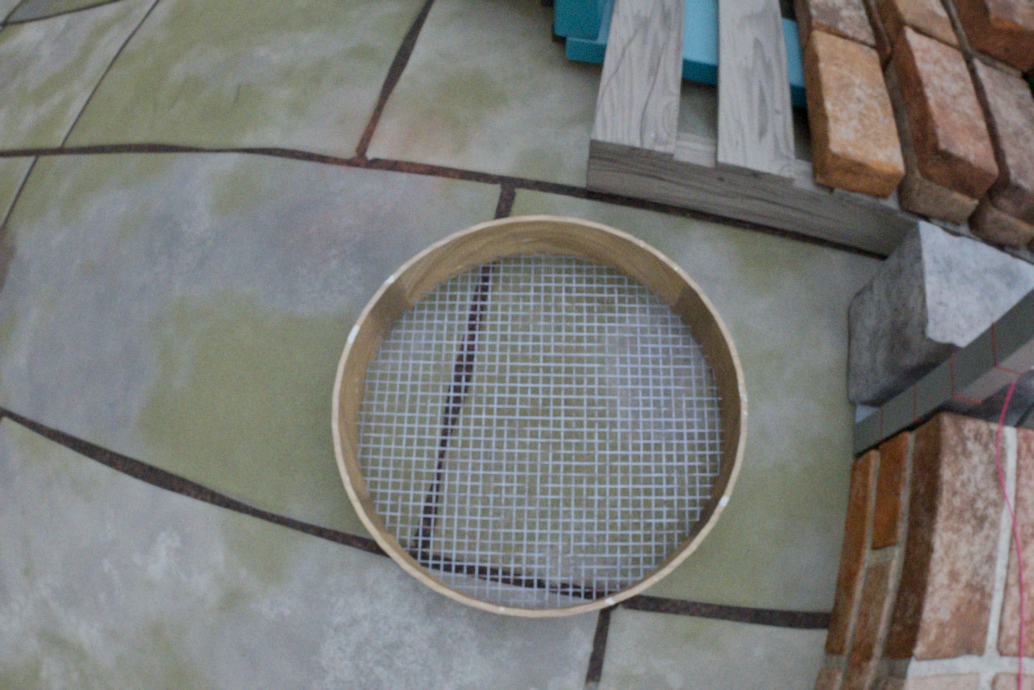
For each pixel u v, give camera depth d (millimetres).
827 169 680
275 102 947
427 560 709
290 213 869
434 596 689
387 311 759
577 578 675
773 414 741
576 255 811
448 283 802
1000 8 574
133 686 647
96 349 814
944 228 691
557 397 762
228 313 820
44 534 720
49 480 749
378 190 873
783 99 760
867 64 700
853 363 733
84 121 989
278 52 991
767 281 801
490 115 910
